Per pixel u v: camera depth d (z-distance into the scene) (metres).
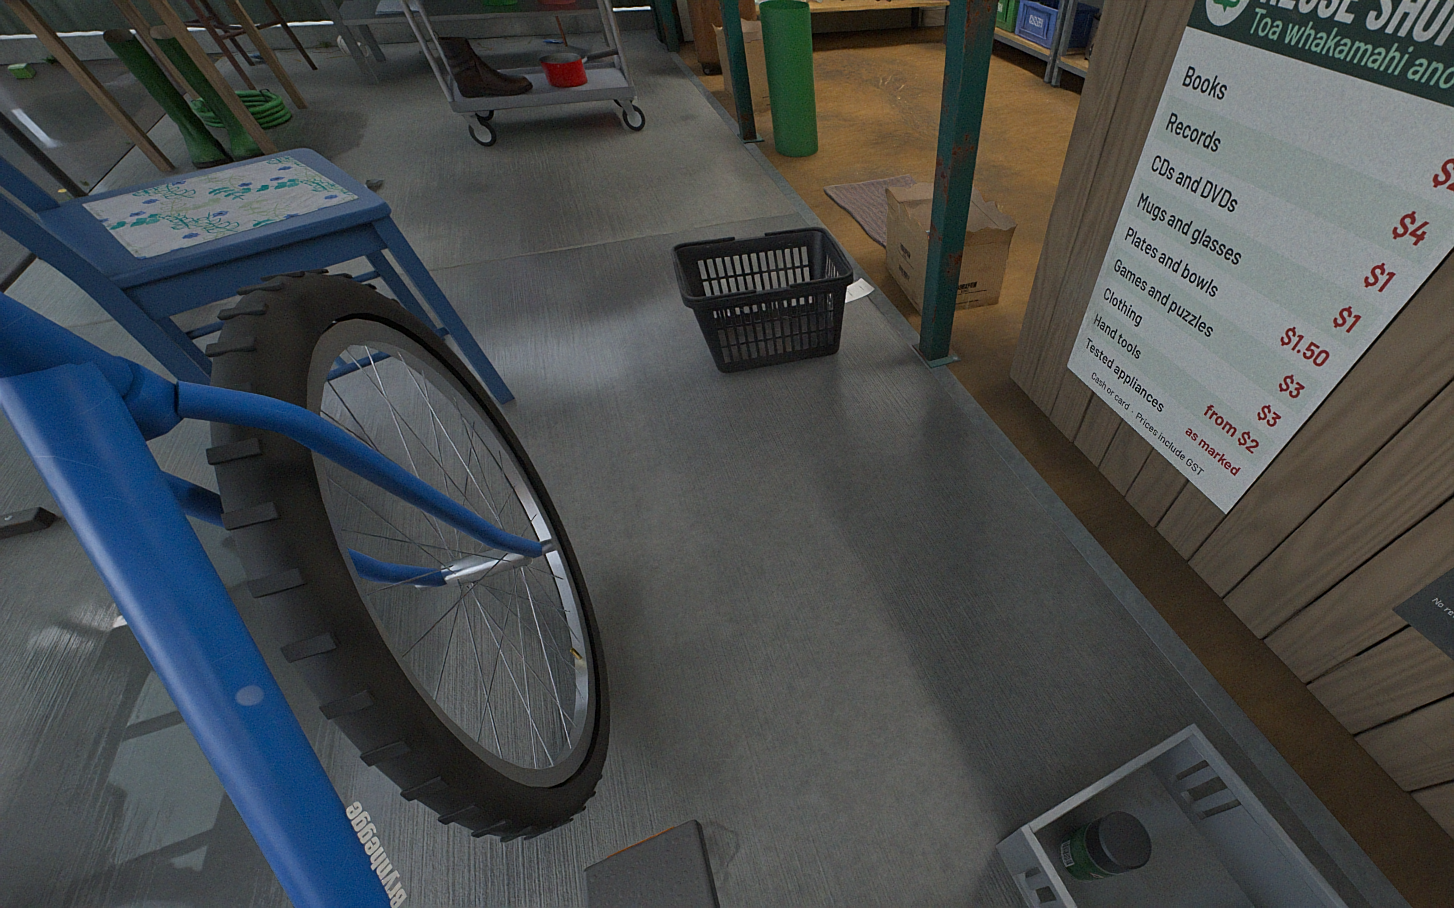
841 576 1.081
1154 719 0.924
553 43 3.496
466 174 2.209
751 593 1.051
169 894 0.737
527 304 1.642
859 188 2.224
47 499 1.139
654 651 0.972
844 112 2.830
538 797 0.547
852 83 3.153
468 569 0.659
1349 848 0.812
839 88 3.086
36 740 0.851
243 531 0.356
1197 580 1.101
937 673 0.963
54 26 2.880
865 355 1.535
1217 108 0.790
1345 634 0.873
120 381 0.284
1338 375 0.759
